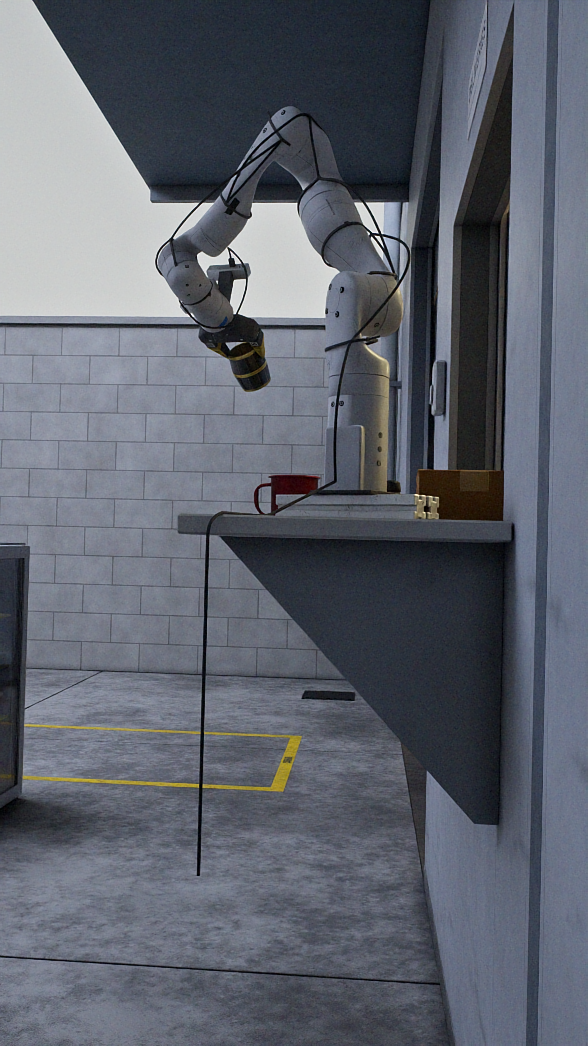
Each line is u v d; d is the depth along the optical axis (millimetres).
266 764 3883
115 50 3777
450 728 1215
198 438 6408
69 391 6487
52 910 2320
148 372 6446
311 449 6345
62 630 6456
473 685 1214
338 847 2853
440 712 1217
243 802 3314
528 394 1060
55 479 6482
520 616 1078
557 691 862
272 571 1238
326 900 2430
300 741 4344
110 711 4964
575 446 811
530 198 1079
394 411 5628
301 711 5107
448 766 1214
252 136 4551
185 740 4302
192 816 3132
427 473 1557
